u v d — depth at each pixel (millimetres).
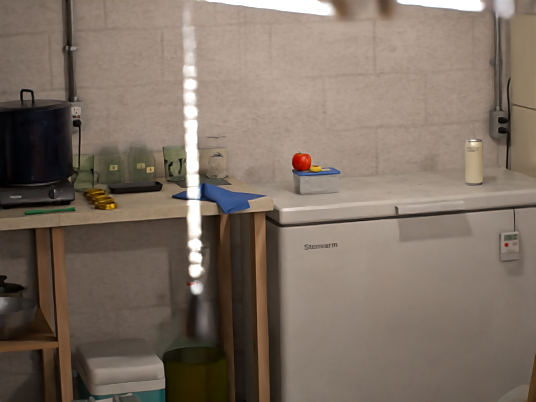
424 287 4875
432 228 4849
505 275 4953
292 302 4752
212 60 5205
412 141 5467
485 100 5525
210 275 5330
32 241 5126
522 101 5383
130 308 5265
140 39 5121
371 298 4827
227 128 5260
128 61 5121
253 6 5216
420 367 4918
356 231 4775
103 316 5242
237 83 5244
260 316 4813
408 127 5454
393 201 4793
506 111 5503
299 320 4768
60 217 4508
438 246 4865
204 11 5169
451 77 5471
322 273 4765
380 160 5444
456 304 4918
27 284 5145
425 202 4823
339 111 5368
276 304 4800
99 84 5106
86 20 5057
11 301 4834
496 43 5471
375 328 4849
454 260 4890
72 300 5200
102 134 5137
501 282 4953
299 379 4802
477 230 4897
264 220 4764
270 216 4798
